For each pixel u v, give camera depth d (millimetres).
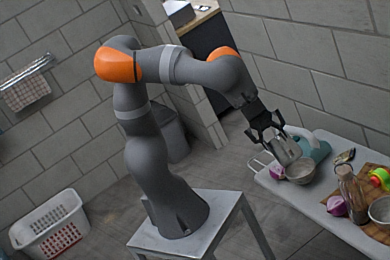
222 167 3890
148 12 3533
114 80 1737
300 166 1993
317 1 1831
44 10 3735
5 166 3932
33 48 3776
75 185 4232
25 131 3924
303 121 2494
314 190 1908
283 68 2347
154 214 2176
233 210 2120
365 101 1946
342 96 2062
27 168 4013
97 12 3910
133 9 3786
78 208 3771
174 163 4216
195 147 4298
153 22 3570
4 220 4048
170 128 4076
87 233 3917
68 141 4097
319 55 2029
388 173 1739
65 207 4092
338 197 1747
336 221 1737
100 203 4213
